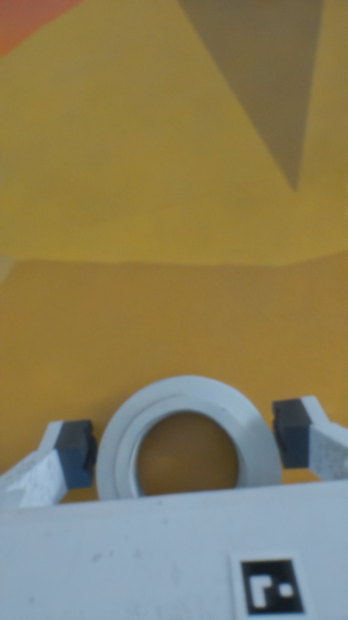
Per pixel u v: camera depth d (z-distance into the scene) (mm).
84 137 208
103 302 179
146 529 91
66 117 213
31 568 87
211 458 157
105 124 210
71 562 87
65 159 205
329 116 203
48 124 212
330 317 171
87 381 169
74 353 173
